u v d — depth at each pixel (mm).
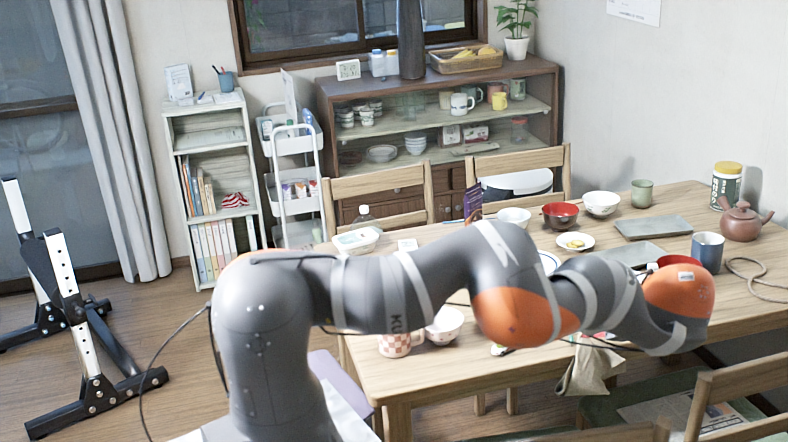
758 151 2313
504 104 3550
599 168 3327
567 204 2294
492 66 3473
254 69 3488
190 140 3373
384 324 1211
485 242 1247
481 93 3633
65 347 3164
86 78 3260
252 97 3536
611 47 3062
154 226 3533
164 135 3502
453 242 1252
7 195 2975
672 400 1909
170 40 3346
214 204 3423
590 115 3329
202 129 3518
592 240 2152
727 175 2261
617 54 3025
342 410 1556
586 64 3290
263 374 1174
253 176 3375
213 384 2851
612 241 2182
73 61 3239
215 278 3557
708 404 1461
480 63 3450
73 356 3096
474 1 3698
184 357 3033
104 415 2724
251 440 1271
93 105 3330
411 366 1687
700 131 2579
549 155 2684
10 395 2877
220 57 3428
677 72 2652
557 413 2562
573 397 2634
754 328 1867
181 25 3333
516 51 3568
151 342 3153
